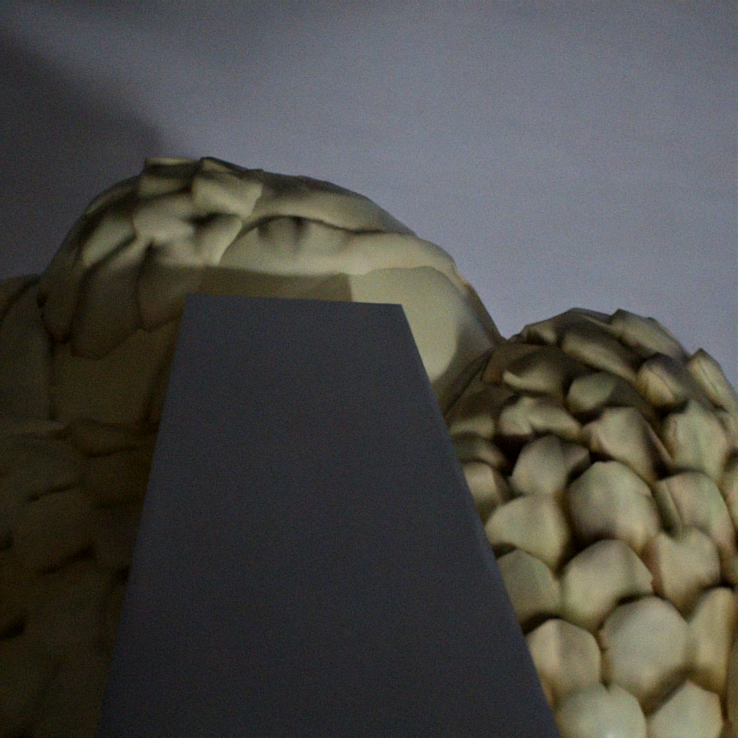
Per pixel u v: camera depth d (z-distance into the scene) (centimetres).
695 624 9.2
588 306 28.1
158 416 10.2
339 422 7.8
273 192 11.1
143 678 5.4
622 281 28.5
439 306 11.0
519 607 9.0
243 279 10.4
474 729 5.3
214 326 9.0
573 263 28.6
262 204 11.0
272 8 31.9
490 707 5.5
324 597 6.1
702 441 9.8
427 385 8.4
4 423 10.1
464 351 11.0
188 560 6.3
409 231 11.6
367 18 32.0
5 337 11.3
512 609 6.1
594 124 30.8
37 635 8.7
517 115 30.7
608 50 32.1
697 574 9.3
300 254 10.5
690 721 9.0
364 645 5.8
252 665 5.6
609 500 9.4
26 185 28.5
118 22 31.2
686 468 9.7
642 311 28.1
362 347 8.9
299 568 6.3
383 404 8.1
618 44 32.2
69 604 8.8
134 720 5.2
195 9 31.6
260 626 5.8
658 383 10.1
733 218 29.7
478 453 9.8
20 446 9.8
